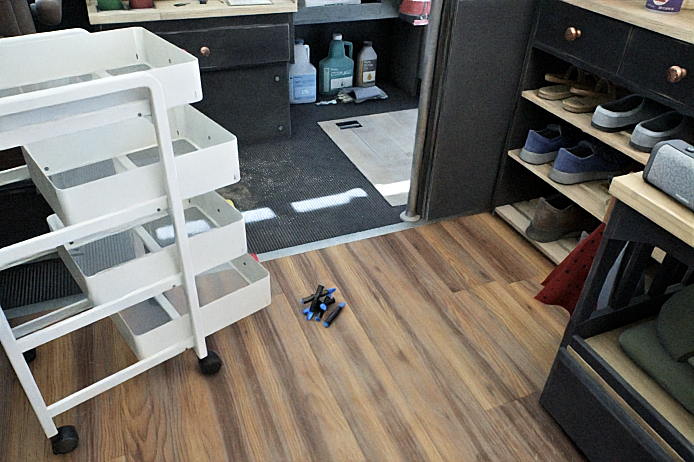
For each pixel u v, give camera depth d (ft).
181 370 4.238
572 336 3.642
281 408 3.986
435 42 4.967
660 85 3.982
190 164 3.337
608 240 3.192
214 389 4.102
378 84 9.623
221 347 4.448
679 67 3.744
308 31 8.793
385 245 5.687
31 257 3.868
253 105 7.284
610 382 3.401
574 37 4.519
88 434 3.753
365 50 9.063
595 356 3.491
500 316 4.872
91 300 3.406
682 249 2.751
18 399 3.964
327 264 5.390
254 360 4.348
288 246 5.610
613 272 3.810
